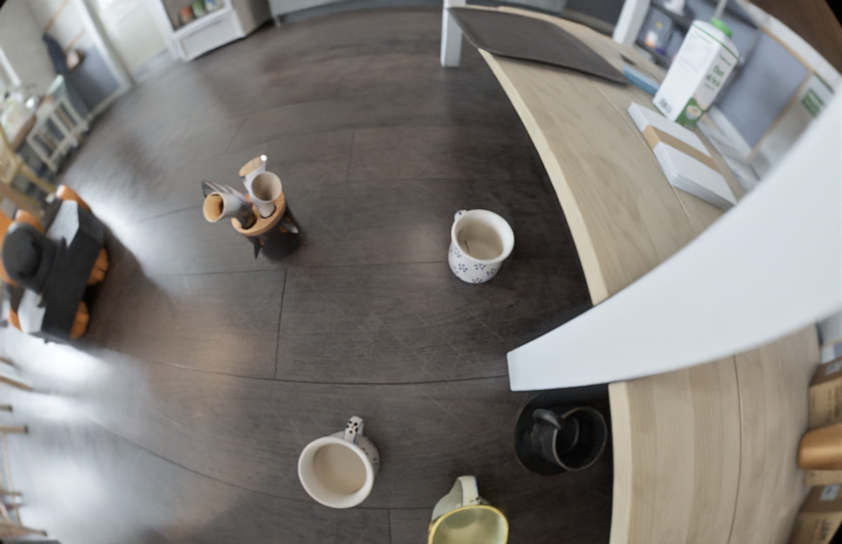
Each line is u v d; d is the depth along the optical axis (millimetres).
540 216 491
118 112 1127
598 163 229
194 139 663
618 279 174
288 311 415
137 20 901
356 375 374
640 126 267
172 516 233
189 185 560
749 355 133
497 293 426
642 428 126
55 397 267
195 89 900
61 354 332
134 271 451
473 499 232
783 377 108
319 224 486
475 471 313
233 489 283
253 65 919
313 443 258
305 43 990
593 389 353
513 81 297
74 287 324
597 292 180
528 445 321
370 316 412
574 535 248
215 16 973
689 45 181
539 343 274
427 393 363
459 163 550
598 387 354
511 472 309
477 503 232
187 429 318
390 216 490
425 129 602
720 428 111
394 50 858
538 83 300
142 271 451
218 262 456
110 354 359
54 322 253
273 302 421
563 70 335
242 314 412
